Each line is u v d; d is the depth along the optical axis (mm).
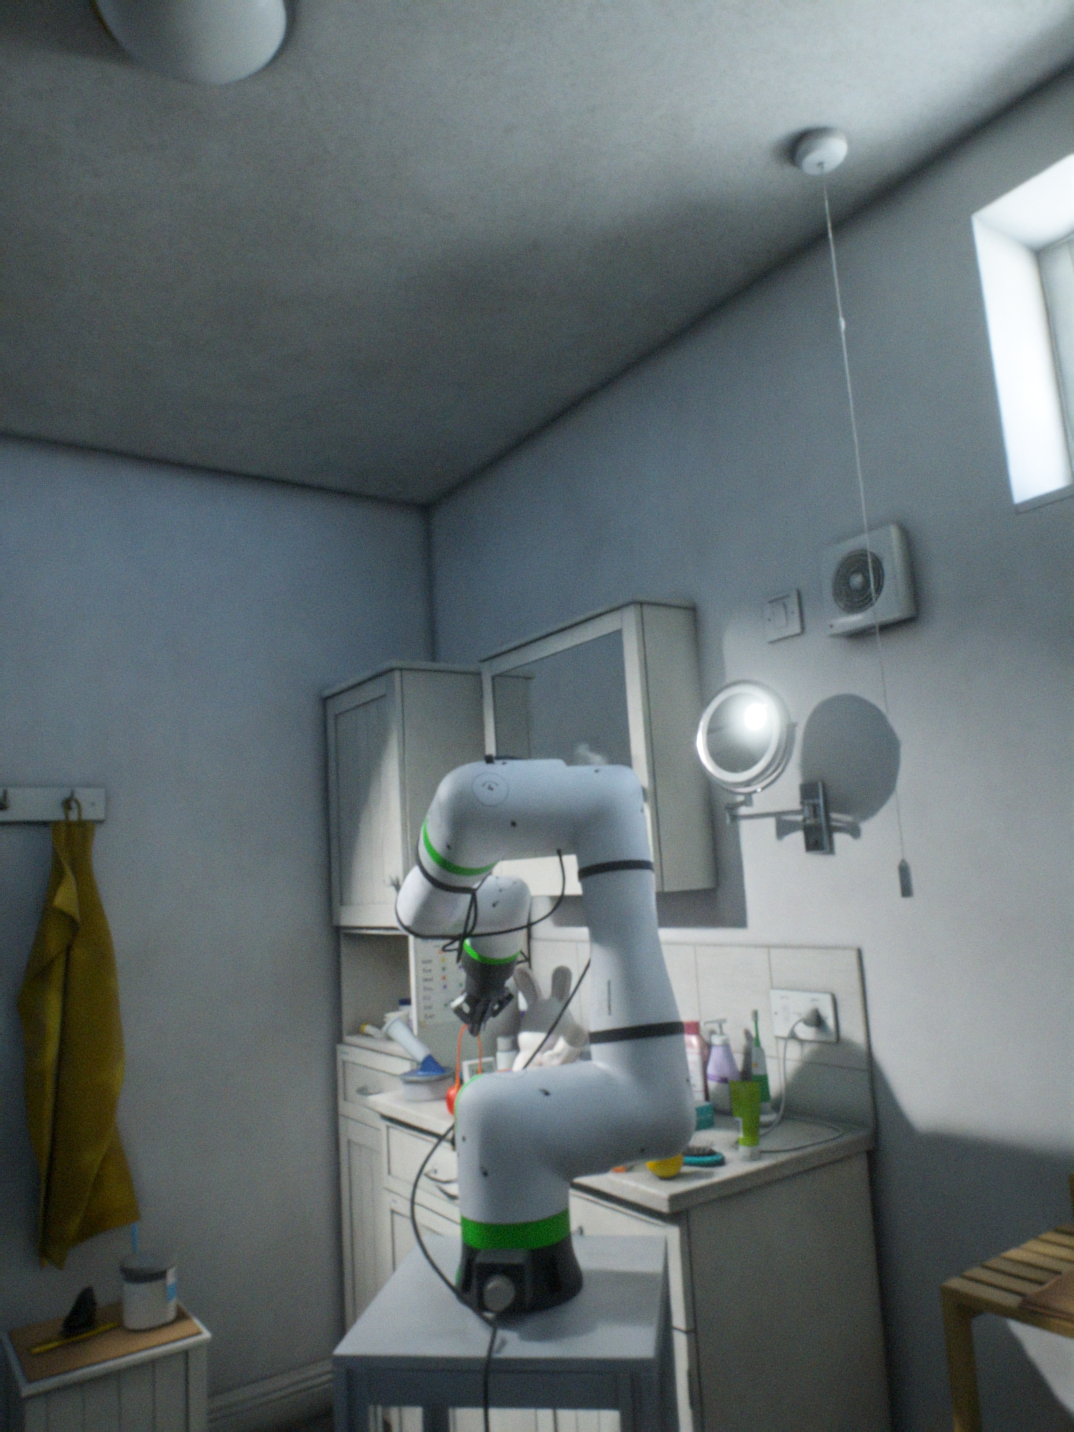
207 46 1273
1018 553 1549
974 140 1634
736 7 1366
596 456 2445
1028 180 1556
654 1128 1242
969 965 1589
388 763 2508
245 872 2645
